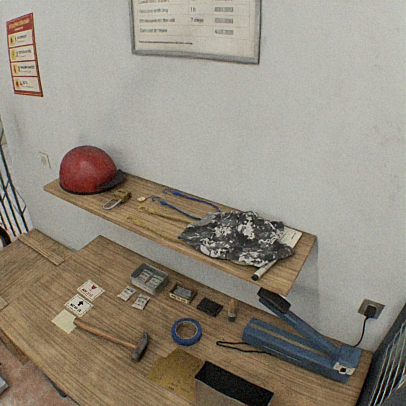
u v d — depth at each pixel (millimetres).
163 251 1444
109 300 1320
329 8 638
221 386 881
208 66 892
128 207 1107
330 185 870
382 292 930
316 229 964
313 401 933
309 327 989
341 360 928
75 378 1011
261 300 1016
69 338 1153
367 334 1042
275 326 1124
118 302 1312
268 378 1019
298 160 889
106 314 1259
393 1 529
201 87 940
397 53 603
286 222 1013
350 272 966
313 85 762
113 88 1129
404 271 854
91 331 1168
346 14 624
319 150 840
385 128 711
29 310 1251
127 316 1254
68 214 1782
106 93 1161
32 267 1826
